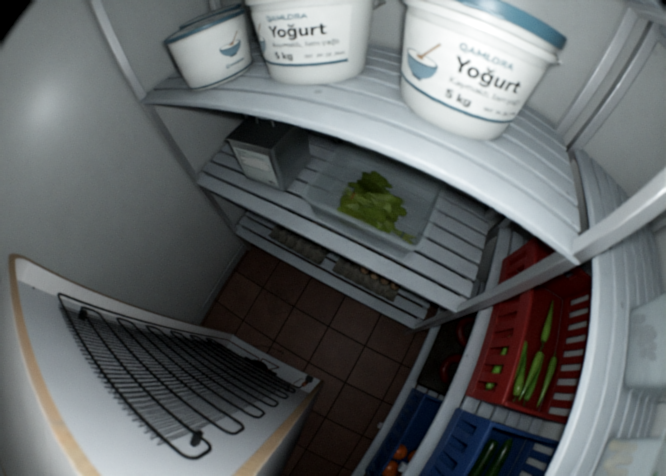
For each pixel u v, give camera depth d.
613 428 0.122
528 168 0.258
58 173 0.239
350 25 0.217
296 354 1.107
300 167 0.694
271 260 1.275
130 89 0.321
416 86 0.240
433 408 0.813
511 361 0.374
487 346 0.495
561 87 0.250
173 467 0.146
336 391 1.047
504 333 0.531
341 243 0.627
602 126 0.238
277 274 1.248
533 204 0.231
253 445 0.292
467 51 0.154
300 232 0.638
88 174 0.334
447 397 0.491
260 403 0.501
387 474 0.666
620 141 0.222
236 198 0.681
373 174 0.653
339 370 1.083
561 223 0.223
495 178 0.241
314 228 0.642
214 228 0.976
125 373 0.229
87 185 0.344
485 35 0.127
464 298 0.590
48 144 0.175
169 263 0.792
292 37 0.220
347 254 0.617
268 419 0.428
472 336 0.543
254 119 0.564
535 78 0.155
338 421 0.993
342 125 0.264
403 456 0.689
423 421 0.795
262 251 1.294
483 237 0.642
